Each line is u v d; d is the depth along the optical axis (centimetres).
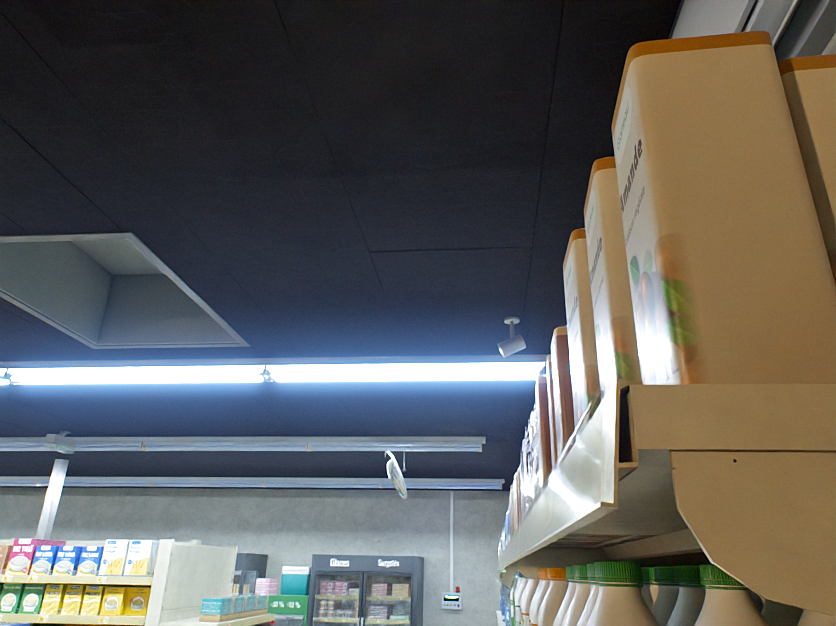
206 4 130.9
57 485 680.1
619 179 36.2
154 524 912.8
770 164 28.5
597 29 134.7
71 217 212.0
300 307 280.5
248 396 427.1
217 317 292.4
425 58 143.1
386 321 294.1
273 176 187.2
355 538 876.8
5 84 154.3
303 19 133.8
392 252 230.0
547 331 301.5
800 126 31.5
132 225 216.2
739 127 29.4
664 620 68.3
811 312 25.6
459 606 823.9
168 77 150.5
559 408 66.7
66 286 310.6
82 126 168.2
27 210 208.5
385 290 261.3
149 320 336.4
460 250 227.5
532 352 330.4
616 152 36.9
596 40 137.4
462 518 872.9
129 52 143.5
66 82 153.0
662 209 28.4
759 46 31.1
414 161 178.9
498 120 162.1
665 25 133.4
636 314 32.8
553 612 100.9
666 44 32.0
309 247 227.9
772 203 27.7
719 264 26.9
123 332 335.0
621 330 36.4
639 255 31.5
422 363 335.2
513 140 169.4
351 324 298.6
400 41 138.7
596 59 142.5
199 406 456.3
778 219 27.4
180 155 178.8
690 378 25.2
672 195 28.5
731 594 54.4
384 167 181.9
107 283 344.1
